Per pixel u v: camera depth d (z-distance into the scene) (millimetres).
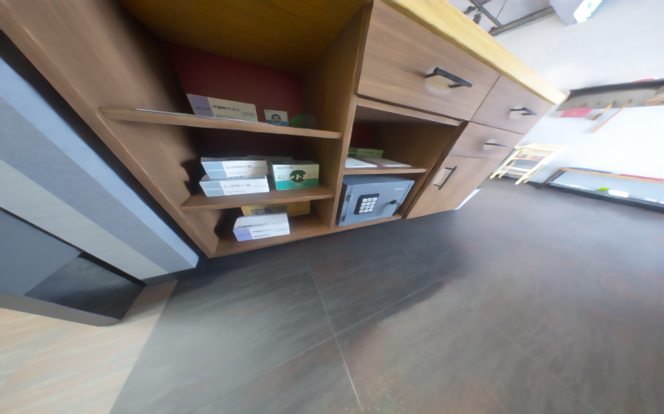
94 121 221
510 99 521
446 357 353
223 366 308
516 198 1621
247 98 591
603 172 1767
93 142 252
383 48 283
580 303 517
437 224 936
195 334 350
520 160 2537
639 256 815
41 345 311
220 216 613
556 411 293
